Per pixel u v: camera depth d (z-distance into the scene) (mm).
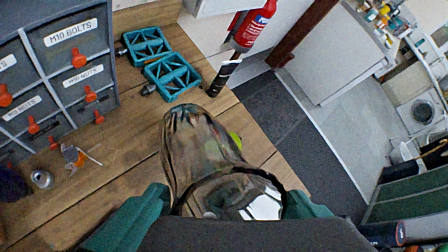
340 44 1500
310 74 1858
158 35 442
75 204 261
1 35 97
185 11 520
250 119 464
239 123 448
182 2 446
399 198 1464
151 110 381
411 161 1754
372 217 1559
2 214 187
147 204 86
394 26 1541
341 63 1576
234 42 779
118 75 380
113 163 314
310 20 1420
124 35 397
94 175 293
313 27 1472
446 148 1499
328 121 1983
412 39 2599
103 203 282
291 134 1705
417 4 2236
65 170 273
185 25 579
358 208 1693
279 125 1682
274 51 1805
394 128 2679
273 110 1722
